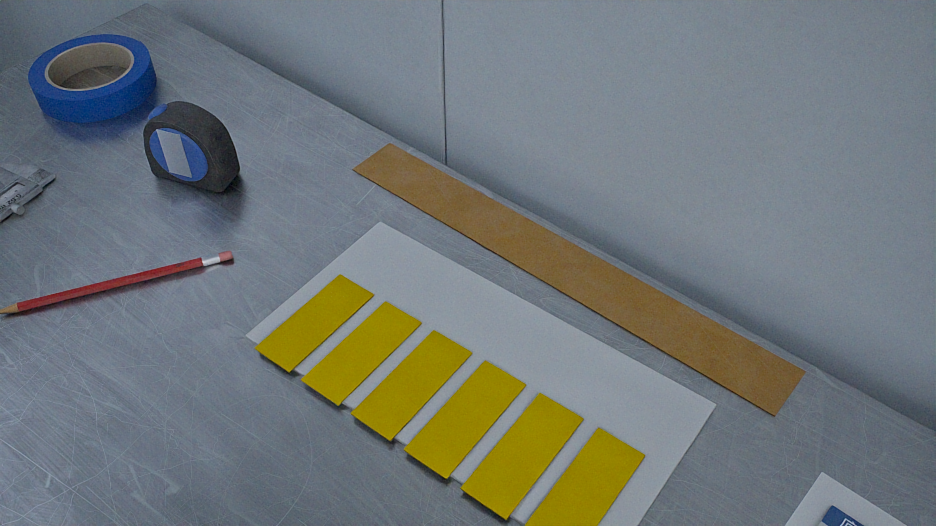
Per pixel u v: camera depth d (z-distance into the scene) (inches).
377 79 31.90
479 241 27.34
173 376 23.83
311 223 28.02
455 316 25.07
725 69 21.91
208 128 27.85
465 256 26.96
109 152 30.56
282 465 21.90
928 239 20.90
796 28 20.04
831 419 22.78
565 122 26.74
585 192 27.96
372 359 23.92
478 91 28.59
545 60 25.81
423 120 31.48
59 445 22.34
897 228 21.28
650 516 20.90
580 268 26.51
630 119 24.94
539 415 22.63
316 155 30.40
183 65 34.30
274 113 32.10
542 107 27.03
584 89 25.45
